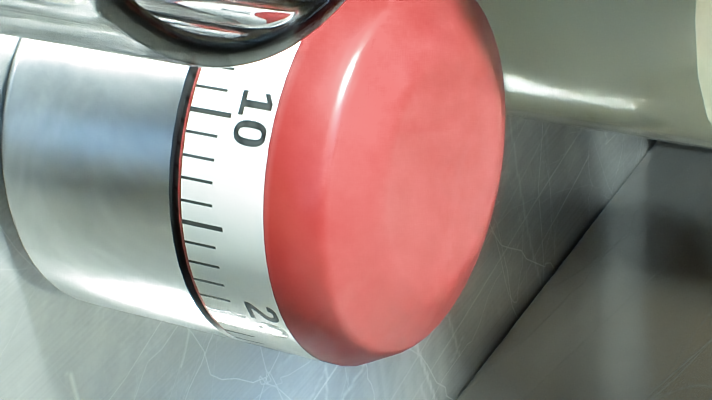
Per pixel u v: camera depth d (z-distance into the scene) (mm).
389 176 261
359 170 257
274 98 255
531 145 451
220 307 272
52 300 300
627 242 479
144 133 265
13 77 277
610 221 488
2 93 281
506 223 446
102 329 313
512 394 433
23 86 276
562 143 467
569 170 474
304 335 267
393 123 260
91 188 272
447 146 275
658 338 443
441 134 273
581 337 447
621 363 437
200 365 341
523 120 445
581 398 428
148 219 268
